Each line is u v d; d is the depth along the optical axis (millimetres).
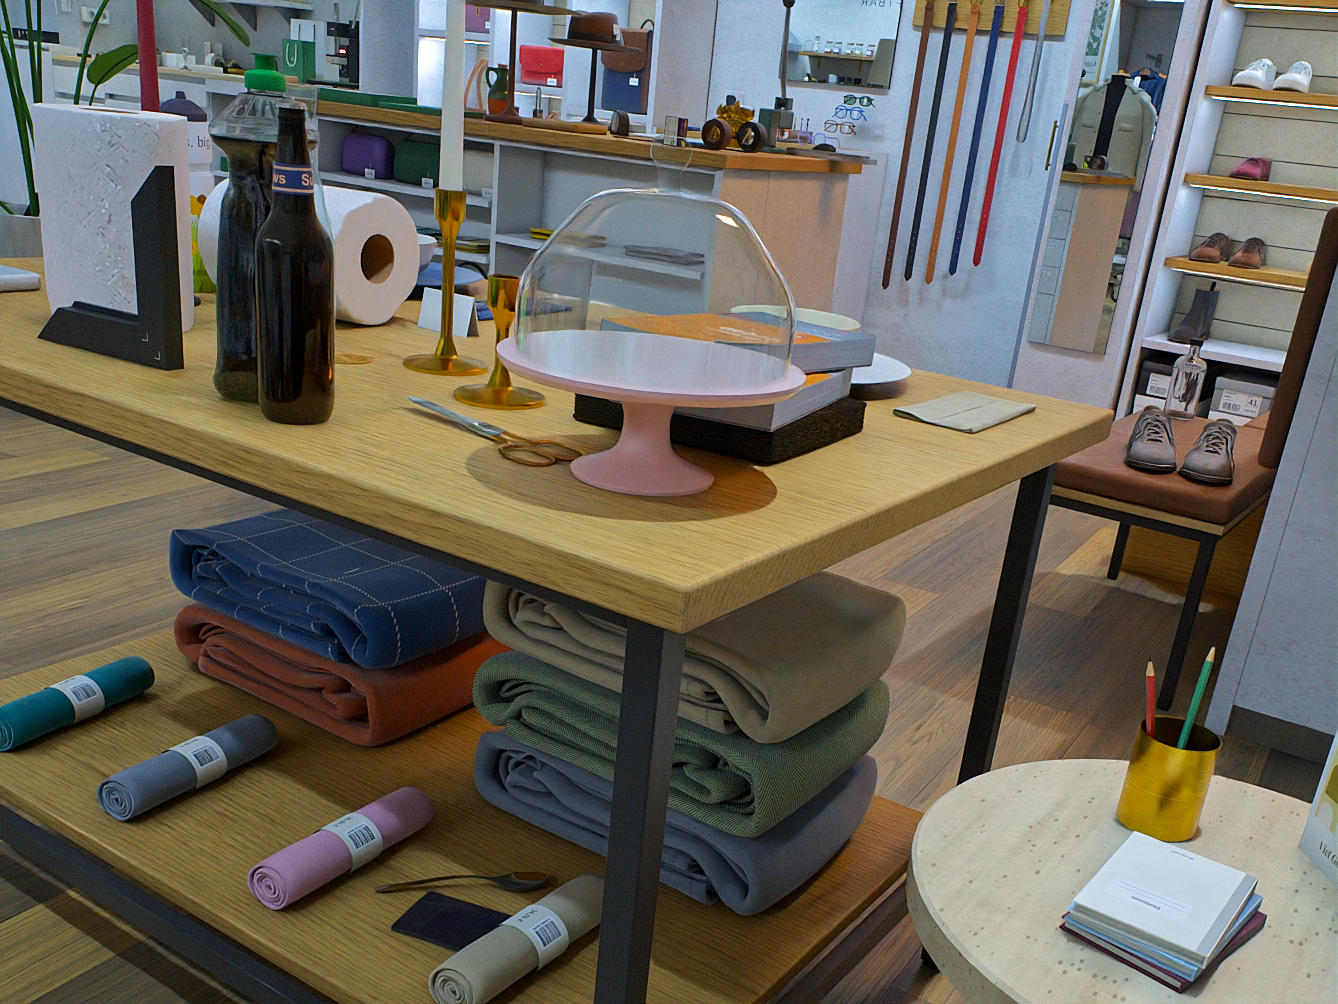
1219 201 4683
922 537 3549
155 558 2821
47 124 1216
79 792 1504
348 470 938
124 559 2797
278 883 1316
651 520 902
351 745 1675
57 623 2459
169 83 6656
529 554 851
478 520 869
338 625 1634
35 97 4711
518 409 1166
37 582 2632
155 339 1162
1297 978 1011
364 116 3895
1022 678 2694
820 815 1469
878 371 1452
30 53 4666
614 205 3781
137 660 1730
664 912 1402
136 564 2777
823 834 1466
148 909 1350
